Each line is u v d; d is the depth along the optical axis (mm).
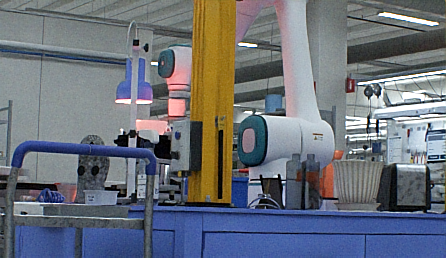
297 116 3952
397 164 3490
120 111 11456
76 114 11149
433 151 9756
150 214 2850
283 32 4093
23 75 10820
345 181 3397
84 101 11212
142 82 4111
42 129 10912
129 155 2785
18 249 3954
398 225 3341
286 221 3084
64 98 11078
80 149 2700
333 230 3184
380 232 3295
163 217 2993
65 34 11124
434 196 5695
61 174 11008
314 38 12229
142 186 3178
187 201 3041
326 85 12163
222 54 3014
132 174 3927
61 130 11037
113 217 2830
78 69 11191
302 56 4035
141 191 3180
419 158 10220
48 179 10919
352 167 3380
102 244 3330
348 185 3392
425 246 3407
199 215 2913
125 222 2833
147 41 11700
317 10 12213
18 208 2942
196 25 3068
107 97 11374
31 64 10879
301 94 3980
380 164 3405
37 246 3809
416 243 3383
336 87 12249
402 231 3350
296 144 3847
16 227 4009
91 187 3692
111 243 3274
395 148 10503
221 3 3026
